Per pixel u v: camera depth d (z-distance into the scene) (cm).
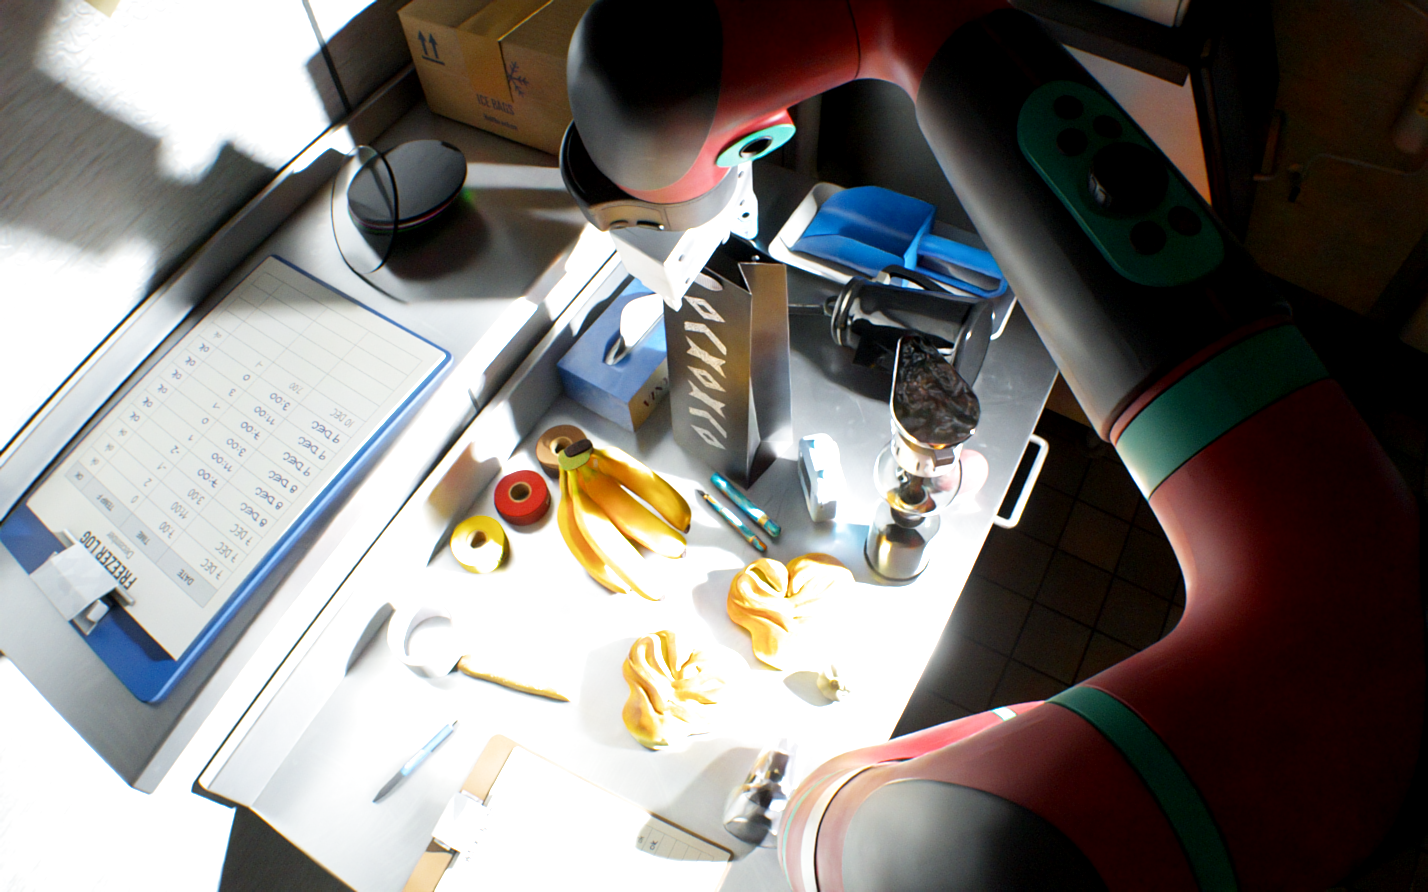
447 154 70.0
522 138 74.6
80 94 51.3
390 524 107.7
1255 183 164.4
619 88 39.5
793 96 43.5
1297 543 27.0
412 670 105.1
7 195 49.5
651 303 125.4
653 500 109.9
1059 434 226.7
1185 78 131.1
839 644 107.6
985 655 196.6
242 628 52.4
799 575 107.0
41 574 52.2
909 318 118.2
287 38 65.1
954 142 37.7
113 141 55.3
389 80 77.3
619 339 123.9
